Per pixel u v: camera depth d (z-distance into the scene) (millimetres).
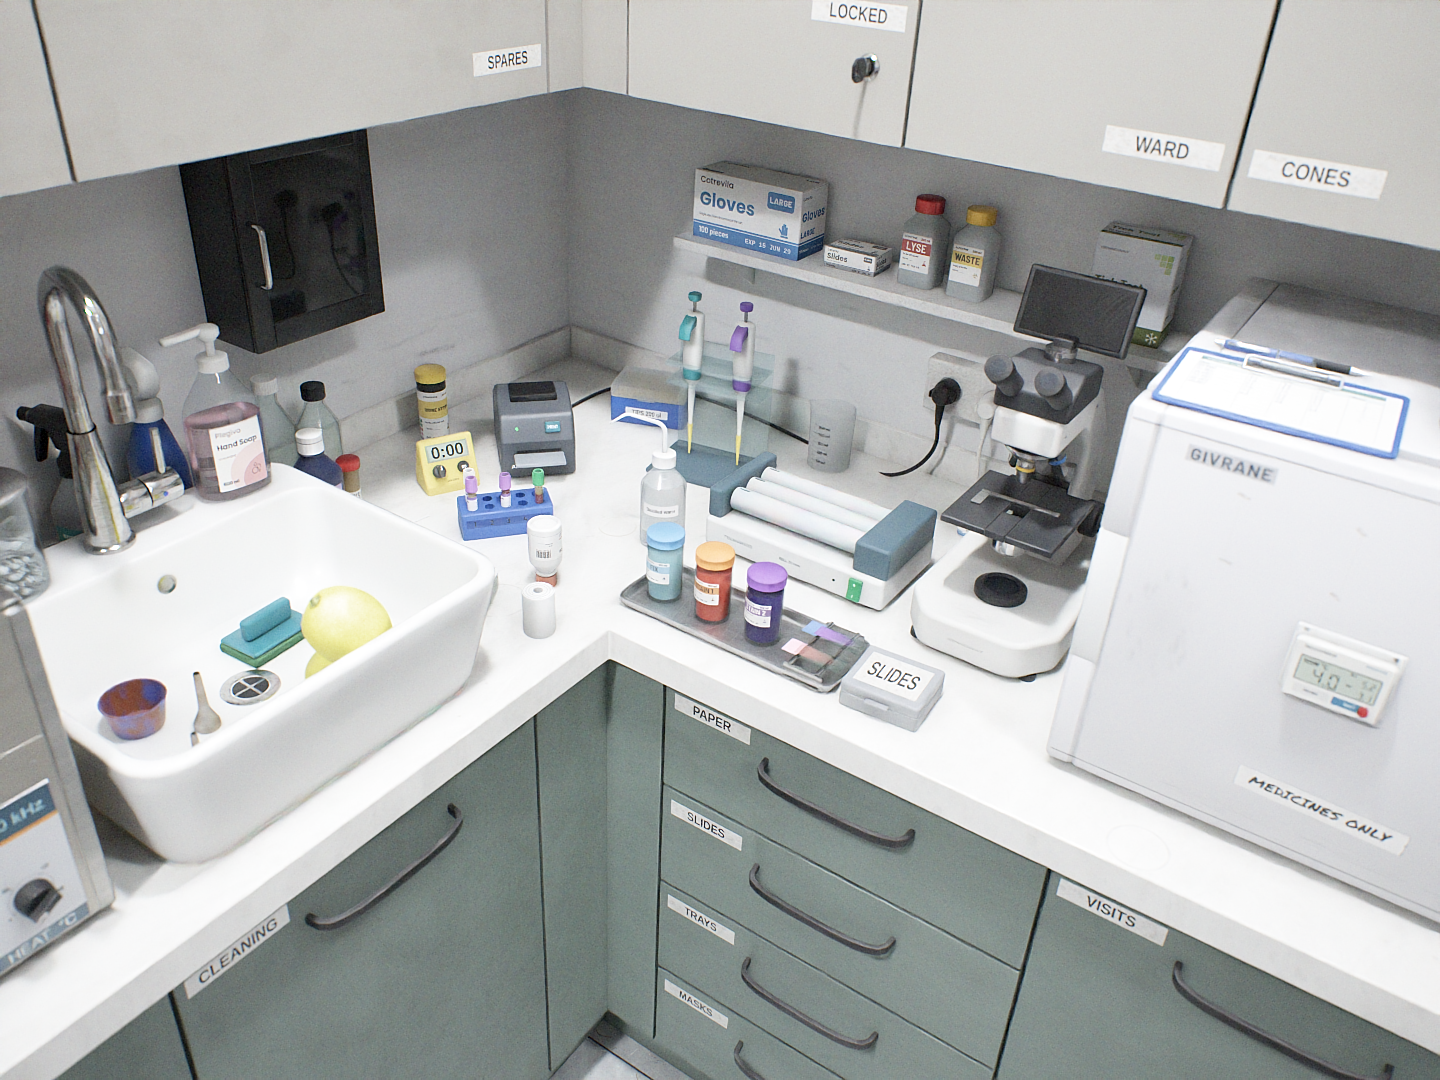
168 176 1415
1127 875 1131
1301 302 1294
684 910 1603
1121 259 1442
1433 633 970
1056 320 1325
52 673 1182
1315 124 1021
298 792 1131
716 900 1554
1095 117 1122
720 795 1462
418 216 1762
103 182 1352
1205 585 1066
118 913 1025
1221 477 1018
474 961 1450
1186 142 1085
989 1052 1372
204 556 1300
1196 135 1079
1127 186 1131
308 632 1138
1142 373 1578
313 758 1124
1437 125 972
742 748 1403
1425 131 979
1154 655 1124
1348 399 1053
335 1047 1268
